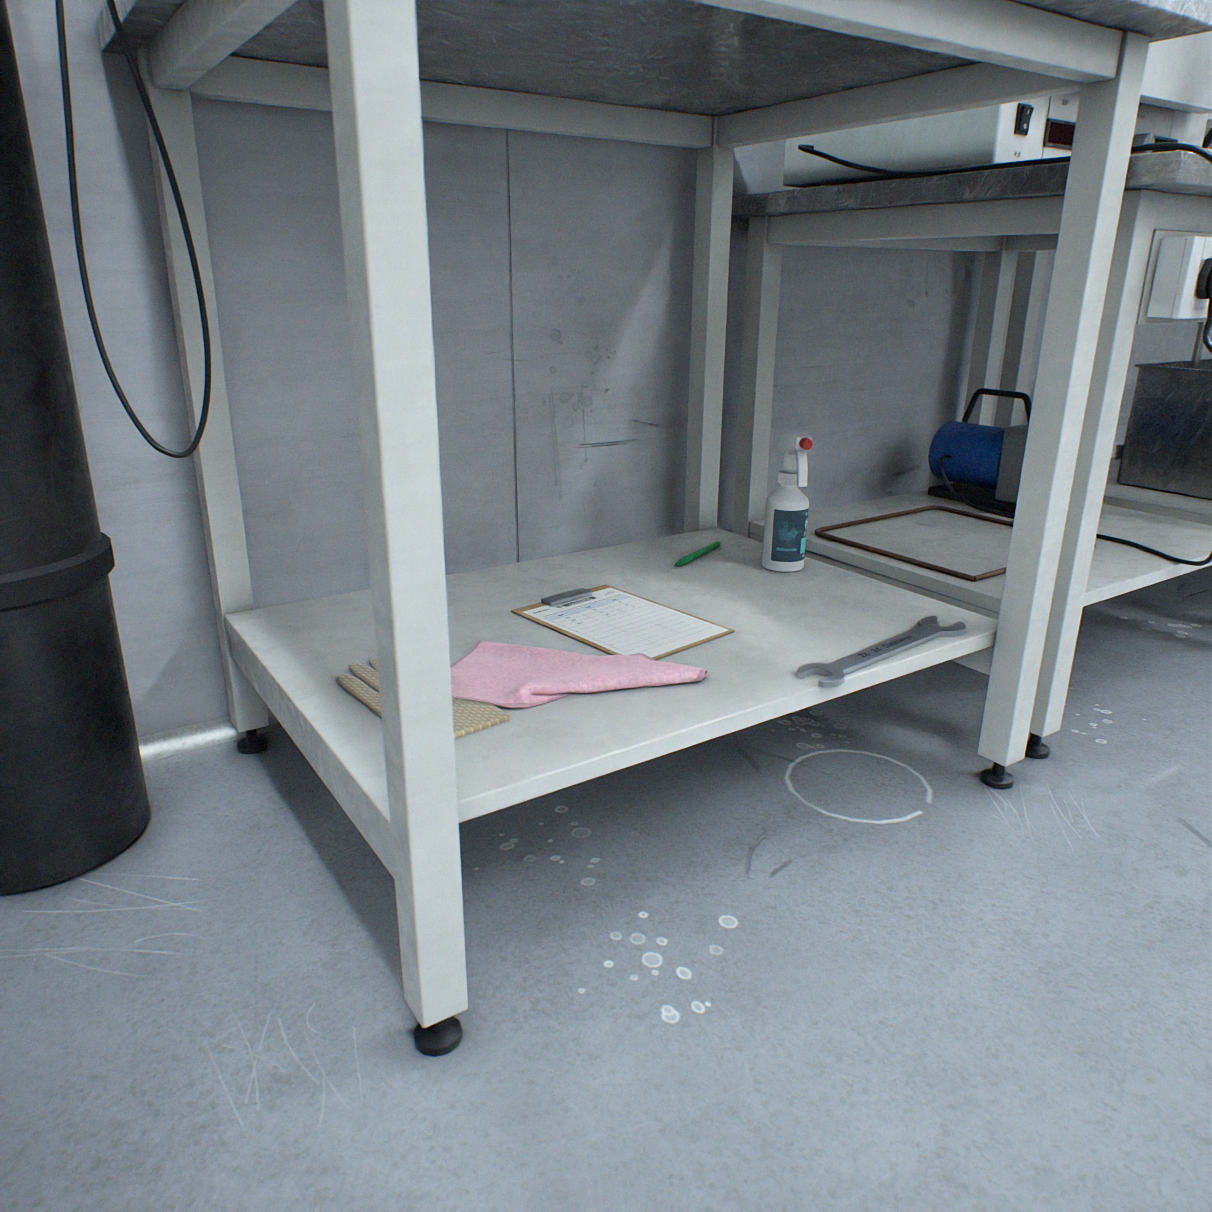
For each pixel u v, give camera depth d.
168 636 1.196
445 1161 0.660
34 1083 0.721
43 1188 0.639
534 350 1.373
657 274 1.455
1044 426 1.009
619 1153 0.667
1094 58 0.861
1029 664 1.092
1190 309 1.037
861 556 1.406
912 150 1.230
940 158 1.198
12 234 0.808
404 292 0.560
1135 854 1.018
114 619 0.989
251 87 1.011
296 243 1.150
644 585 1.263
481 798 0.751
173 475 1.146
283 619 1.130
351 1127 0.686
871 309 1.739
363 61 0.511
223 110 1.067
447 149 1.221
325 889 0.952
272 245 1.136
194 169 0.999
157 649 1.193
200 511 1.175
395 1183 0.644
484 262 1.293
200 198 1.009
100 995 0.810
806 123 1.212
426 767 0.663
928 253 1.783
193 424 1.079
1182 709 1.364
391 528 0.597
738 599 1.210
